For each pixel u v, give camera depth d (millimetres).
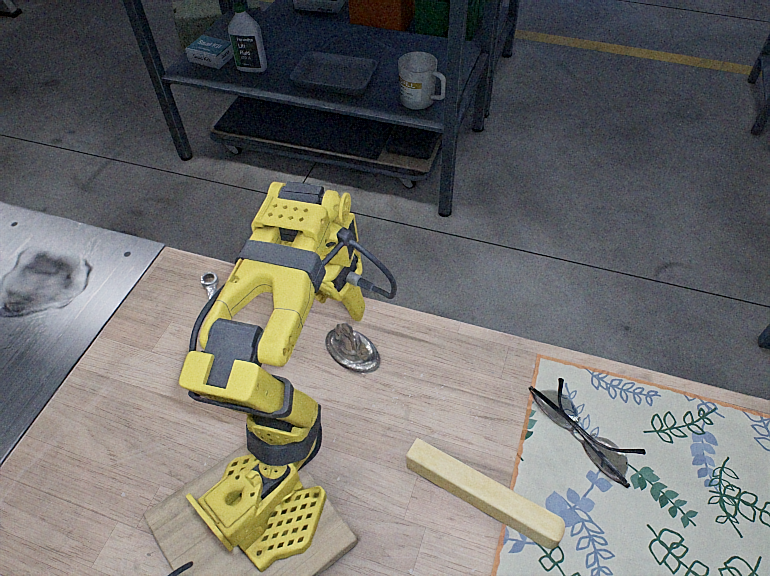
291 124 2260
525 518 538
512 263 1953
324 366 680
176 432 633
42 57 2830
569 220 2068
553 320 1808
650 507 571
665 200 2120
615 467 584
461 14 1525
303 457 518
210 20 2665
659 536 554
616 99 2504
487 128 2398
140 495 591
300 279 419
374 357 675
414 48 2119
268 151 2214
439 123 1844
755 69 2514
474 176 2220
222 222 2101
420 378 667
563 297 1862
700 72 2620
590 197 2137
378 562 548
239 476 513
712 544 548
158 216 2128
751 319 1793
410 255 1984
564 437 618
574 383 658
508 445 616
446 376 668
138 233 2078
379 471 602
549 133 2370
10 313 737
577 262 1949
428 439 622
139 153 2353
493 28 2043
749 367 1690
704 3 3010
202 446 622
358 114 1889
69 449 623
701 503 572
